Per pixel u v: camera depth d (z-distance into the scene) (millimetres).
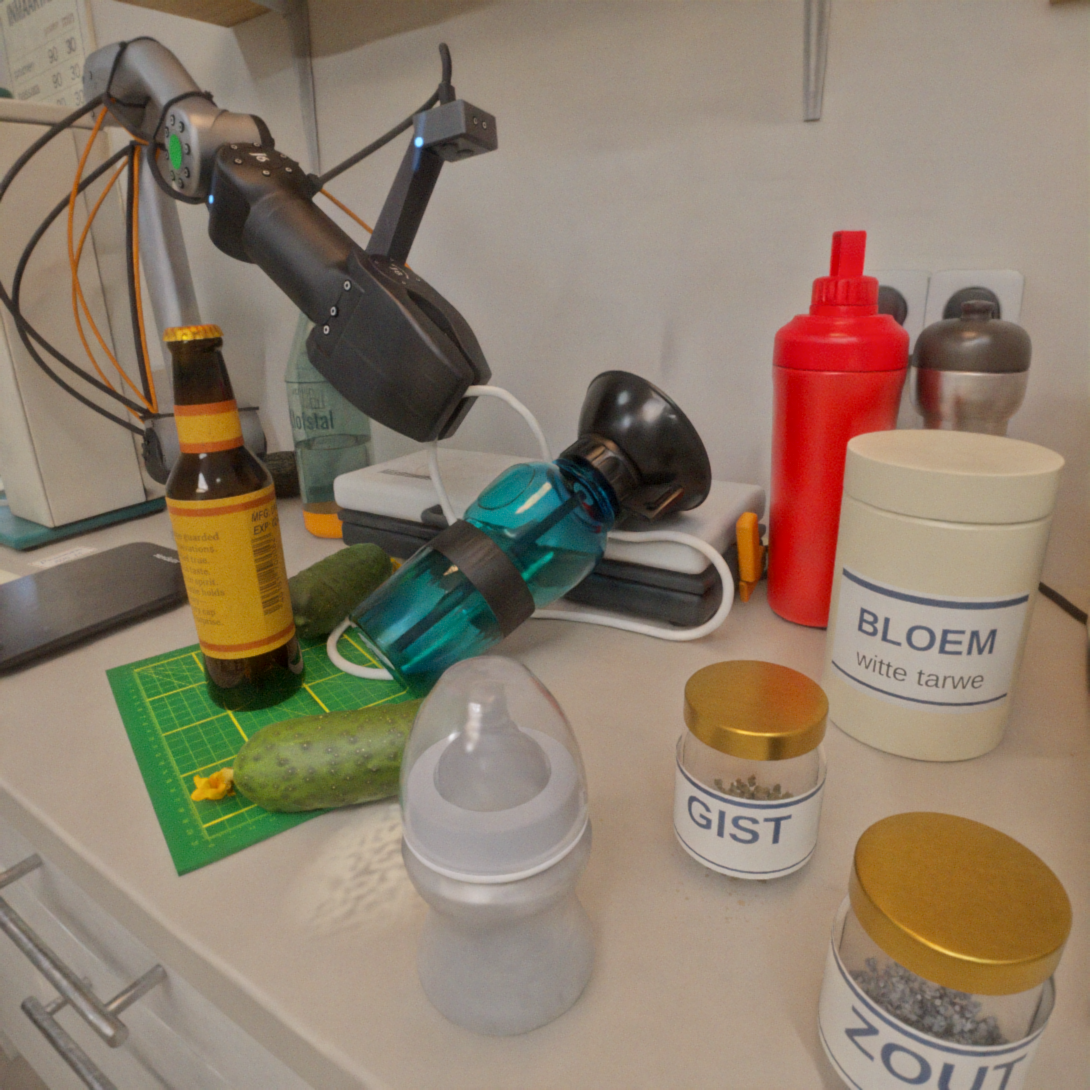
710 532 515
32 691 484
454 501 616
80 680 497
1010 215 538
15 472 776
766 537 732
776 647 512
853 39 557
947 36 523
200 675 493
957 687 366
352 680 482
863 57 557
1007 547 339
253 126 563
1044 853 318
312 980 273
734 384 702
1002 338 446
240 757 349
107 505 813
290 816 357
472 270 826
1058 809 344
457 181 800
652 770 389
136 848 342
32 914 567
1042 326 549
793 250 634
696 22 616
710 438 732
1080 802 347
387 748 348
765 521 728
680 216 679
